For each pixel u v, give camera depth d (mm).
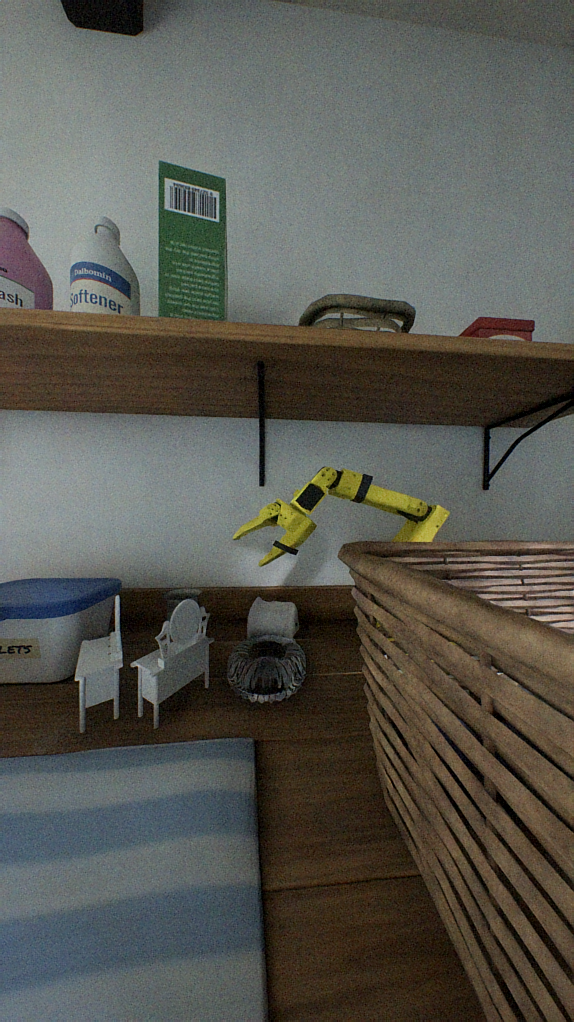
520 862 143
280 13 484
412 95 506
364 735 233
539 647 59
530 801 71
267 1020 100
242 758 193
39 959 112
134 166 468
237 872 139
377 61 500
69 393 391
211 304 291
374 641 169
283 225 490
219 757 191
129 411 458
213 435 486
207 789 170
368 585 161
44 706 264
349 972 112
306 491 312
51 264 460
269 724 244
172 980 107
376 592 151
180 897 129
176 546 484
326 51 492
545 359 297
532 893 74
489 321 335
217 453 487
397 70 503
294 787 188
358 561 166
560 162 532
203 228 288
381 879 142
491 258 523
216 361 305
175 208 282
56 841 148
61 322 253
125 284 346
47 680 296
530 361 301
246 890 133
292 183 490
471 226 519
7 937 118
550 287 534
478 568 254
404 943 120
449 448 522
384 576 130
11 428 459
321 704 270
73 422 466
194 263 287
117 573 476
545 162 529
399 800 157
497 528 533
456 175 515
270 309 491
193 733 233
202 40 474
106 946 115
